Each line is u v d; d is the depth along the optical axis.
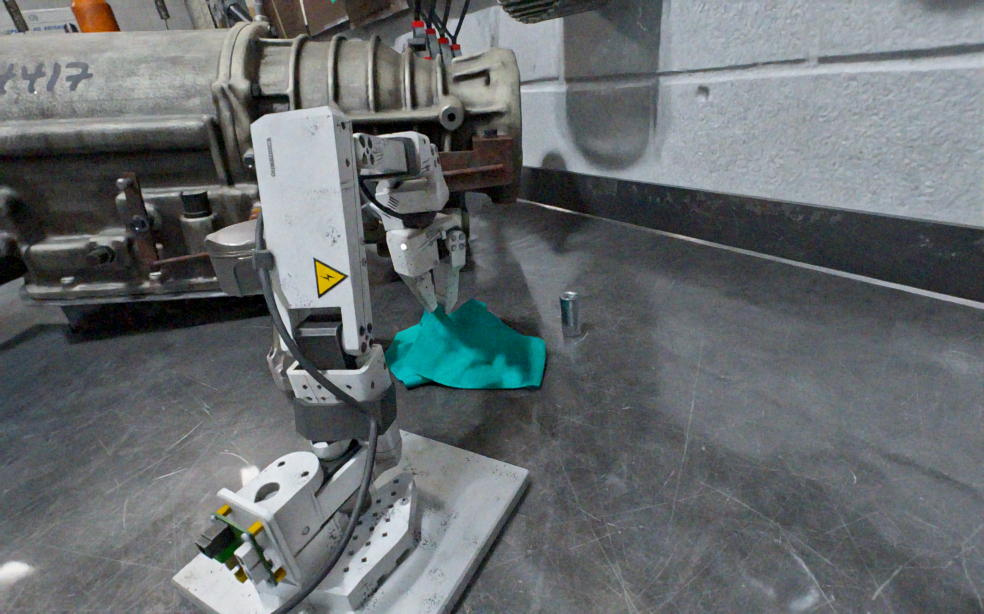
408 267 0.459
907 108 0.477
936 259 0.490
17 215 0.651
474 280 0.707
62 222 0.661
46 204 0.650
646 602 0.273
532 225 0.892
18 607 0.328
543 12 0.689
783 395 0.404
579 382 0.459
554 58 0.841
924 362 0.415
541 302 0.615
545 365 0.491
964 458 0.326
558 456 0.379
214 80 0.626
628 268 0.668
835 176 0.550
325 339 0.290
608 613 0.270
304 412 0.295
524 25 0.872
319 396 0.307
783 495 0.321
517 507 0.342
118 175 0.638
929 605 0.251
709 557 0.290
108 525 0.383
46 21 3.695
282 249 0.290
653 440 0.380
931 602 0.252
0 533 0.392
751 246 0.649
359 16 1.349
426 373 0.483
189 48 0.644
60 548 0.369
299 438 0.444
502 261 0.757
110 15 1.374
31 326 0.799
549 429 0.408
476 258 0.784
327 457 0.295
